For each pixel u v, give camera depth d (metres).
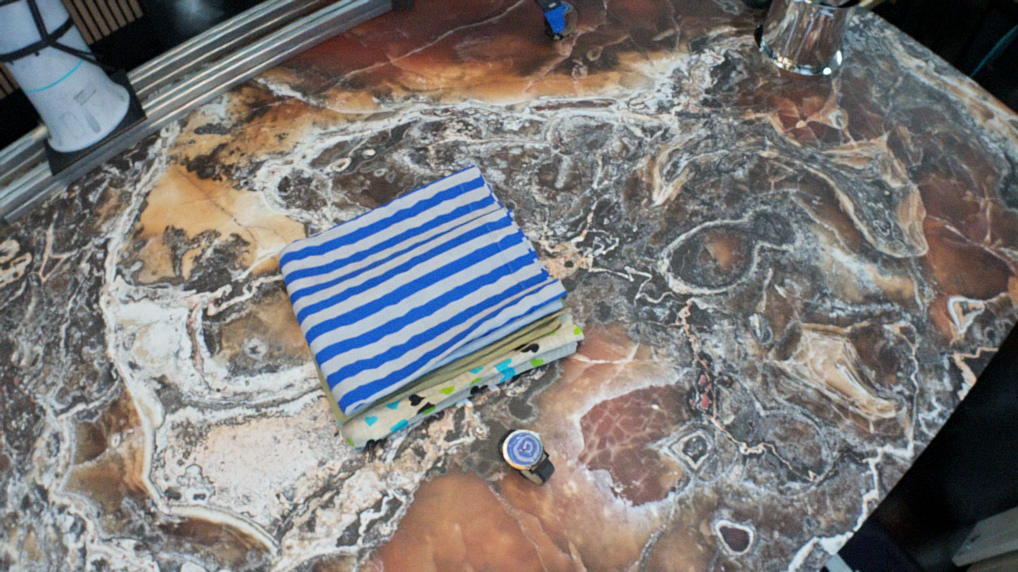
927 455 1.436
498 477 0.649
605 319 0.740
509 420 0.681
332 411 0.667
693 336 0.724
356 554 0.611
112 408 0.702
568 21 1.046
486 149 0.889
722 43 1.006
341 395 0.653
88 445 0.677
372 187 0.862
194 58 1.026
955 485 1.387
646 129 0.900
